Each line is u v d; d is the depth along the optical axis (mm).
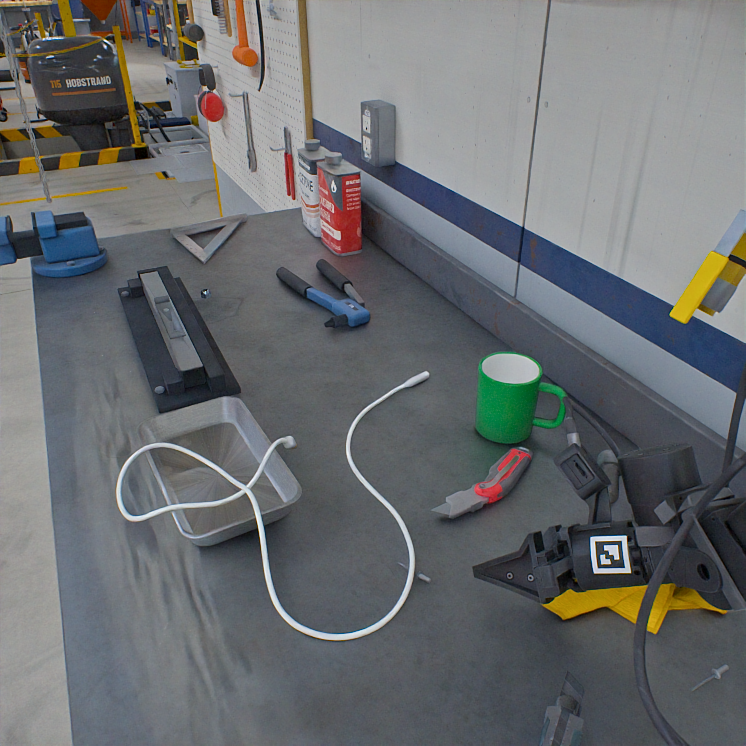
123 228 4198
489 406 853
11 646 1664
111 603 668
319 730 558
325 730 558
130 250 1466
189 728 560
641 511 566
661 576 448
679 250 765
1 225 1303
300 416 936
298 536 743
